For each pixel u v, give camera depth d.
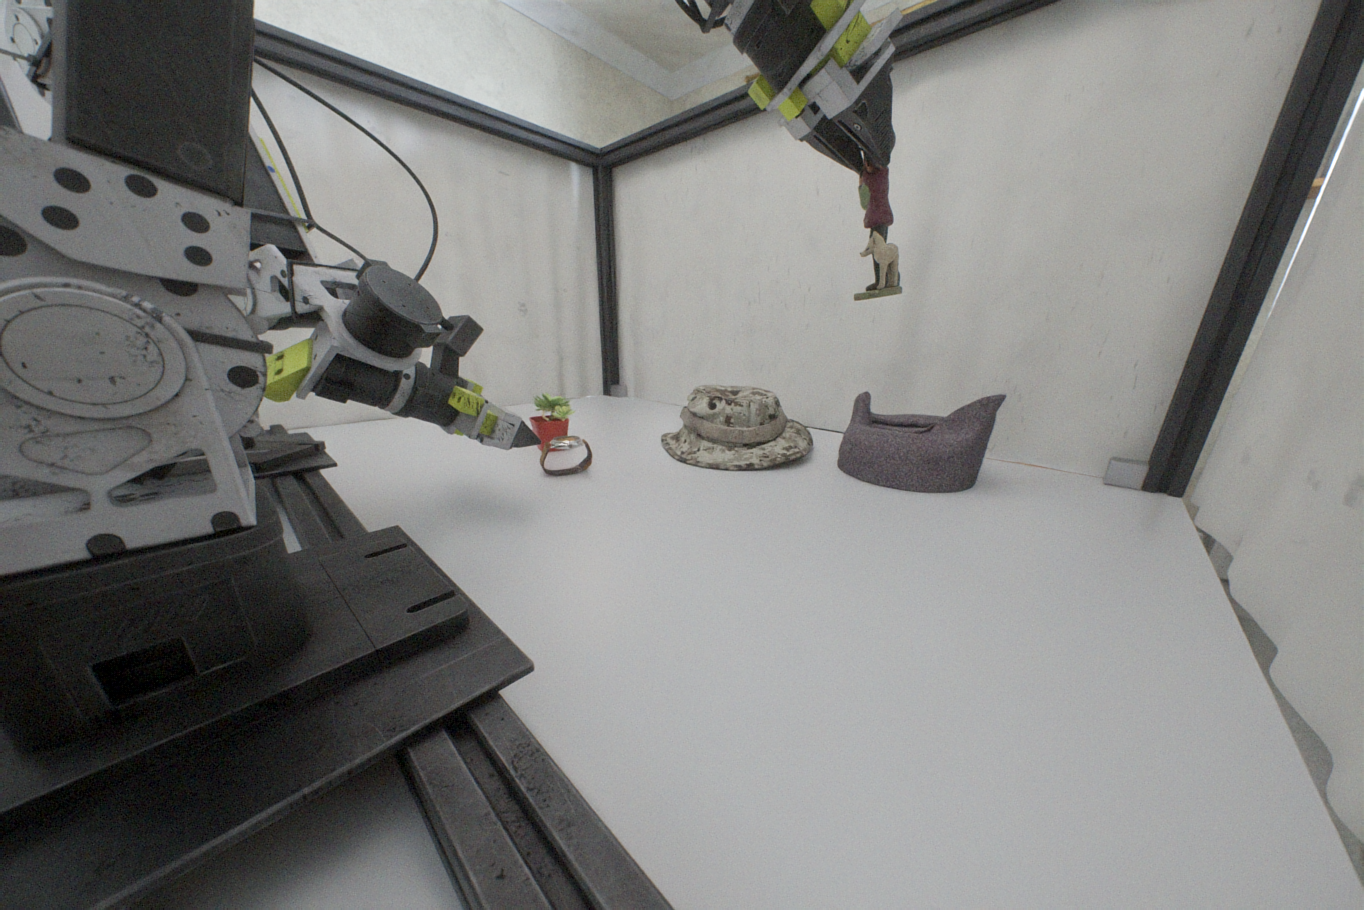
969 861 0.175
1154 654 0.291
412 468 0.648
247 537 0.179
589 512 0.503
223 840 0.138
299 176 0.806
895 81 0.733
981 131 0.673
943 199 0.726
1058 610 0.337
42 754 0.152
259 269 0.363
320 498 0.425
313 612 0.230
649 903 0.128
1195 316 0.567
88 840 0.136
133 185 0.140
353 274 0.402
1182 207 0.554
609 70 2.256
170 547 0.164
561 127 2.137
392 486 0.573
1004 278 0.693
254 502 0.200
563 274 1.233
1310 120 0.461
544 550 0.414
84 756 0.152
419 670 0.206
